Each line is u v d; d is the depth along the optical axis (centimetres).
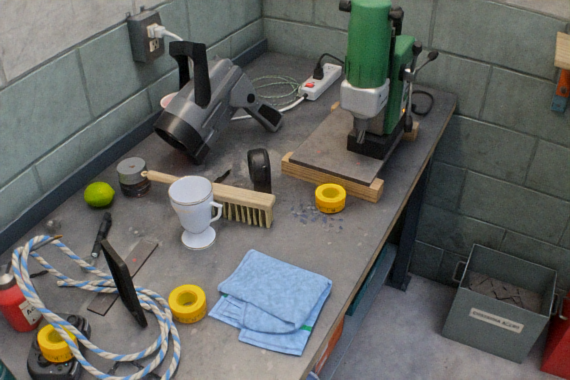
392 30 95.8
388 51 92.7
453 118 157.3
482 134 155.2
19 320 80.0
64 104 105.8
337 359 157.3
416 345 180.2
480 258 182.0
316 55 168.9
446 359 174.7
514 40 132.0
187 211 91.8
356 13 87.6
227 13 150.9
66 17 97.7
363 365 174.3
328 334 85.5
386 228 103.5
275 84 154.0
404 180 116.0
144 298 87.3
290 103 144.5
